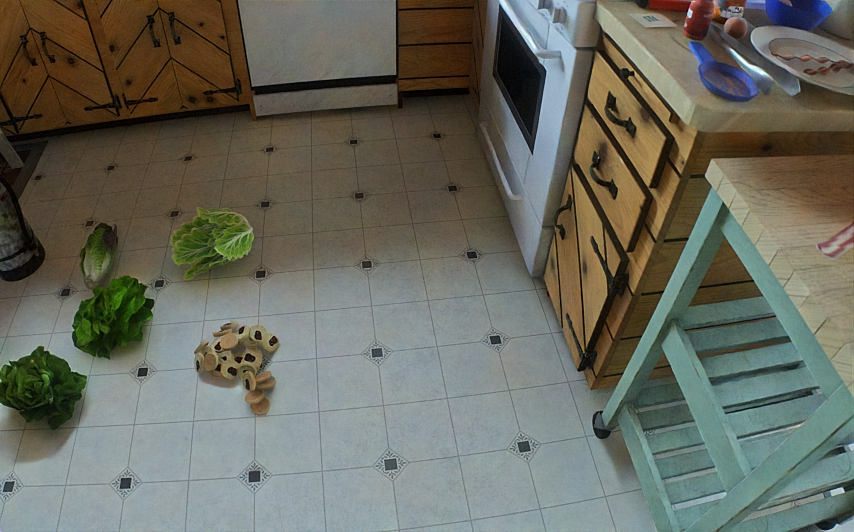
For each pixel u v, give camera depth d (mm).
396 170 2158
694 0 939
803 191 770
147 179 2134
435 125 2369
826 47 965
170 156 2234
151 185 2108
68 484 1300
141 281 1773
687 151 890
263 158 2213
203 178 2132
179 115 2415
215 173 2152
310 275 1797
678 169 924
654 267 1087
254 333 1588
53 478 1308
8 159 2156
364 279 1788
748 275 1155
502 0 1481
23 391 1379
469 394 1513
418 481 1346
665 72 882
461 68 2333
